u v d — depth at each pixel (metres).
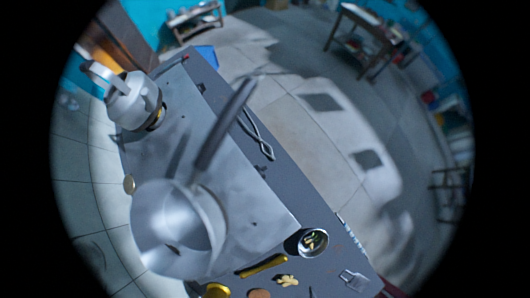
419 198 1.048
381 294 0.222
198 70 0.438
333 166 1.162
